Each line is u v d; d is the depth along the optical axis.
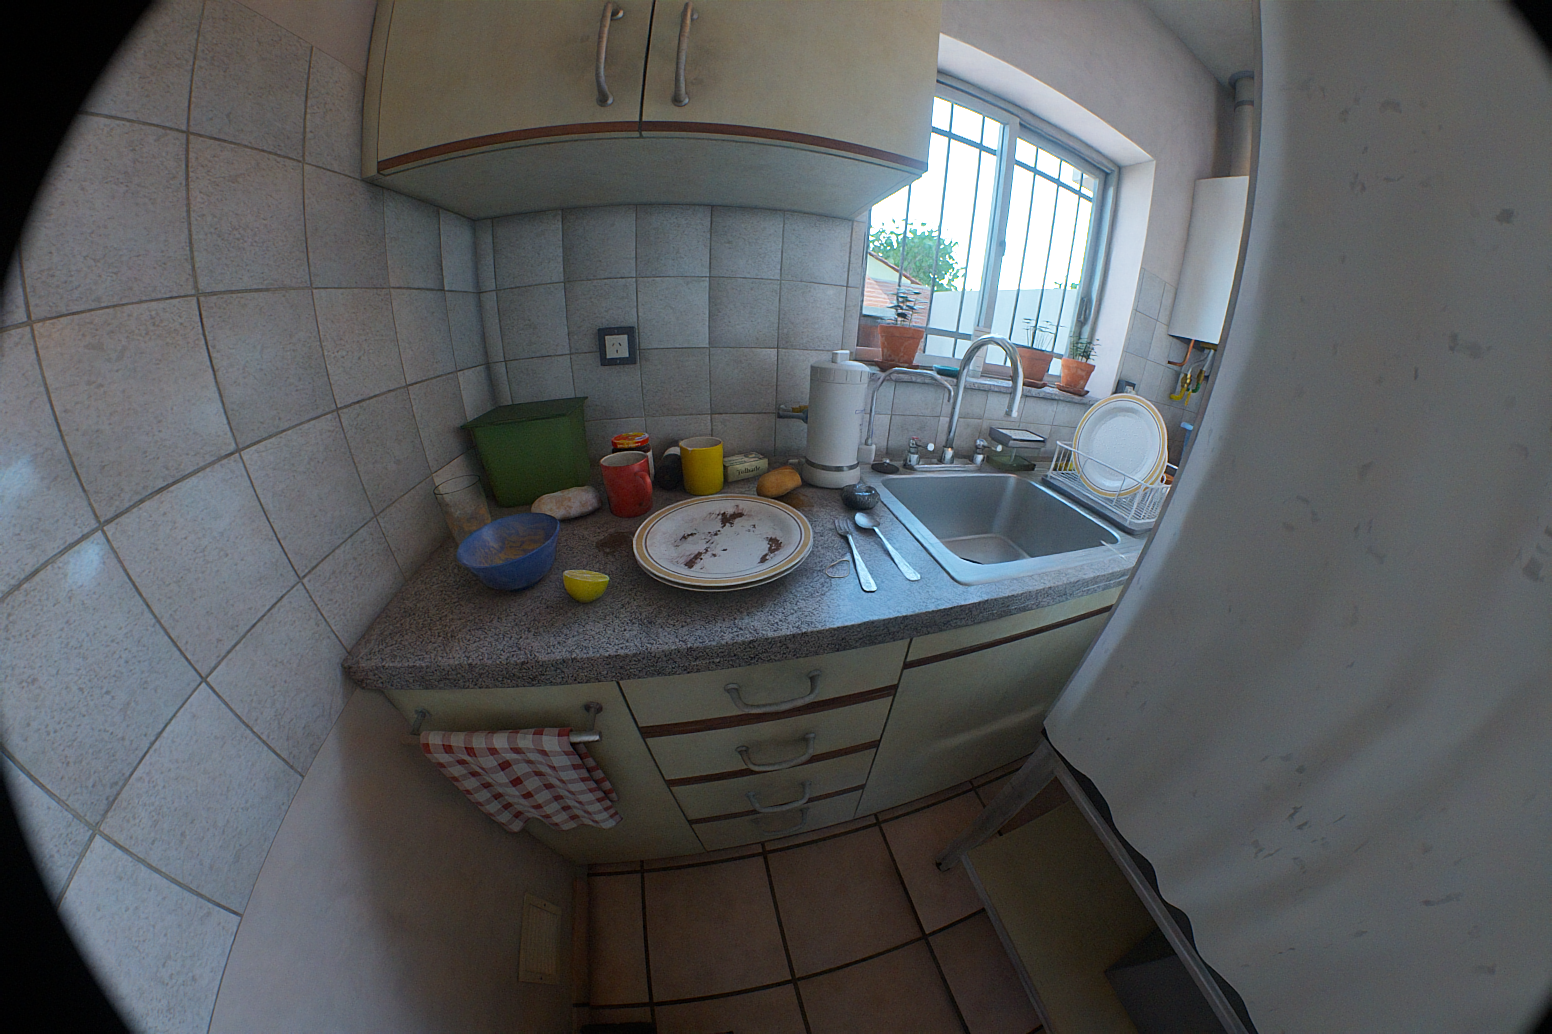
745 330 0.756
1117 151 0.770
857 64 0.317
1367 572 0.140
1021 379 0.660
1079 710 0.419
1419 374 0.092
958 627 0.497
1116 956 0.444
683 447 0.649
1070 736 0.431
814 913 0.719
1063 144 0.801
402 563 0.380
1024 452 1.152
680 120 0.313
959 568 0.545
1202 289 0.907
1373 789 0.109
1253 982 0.129
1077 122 0.698
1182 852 0.261
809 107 0.341
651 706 0.437
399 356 0.356
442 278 0.418
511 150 0.276
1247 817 0.206
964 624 0.498
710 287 0.690
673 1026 0.442
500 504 0.591
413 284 0.354
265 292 0.130
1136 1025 0.306
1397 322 0.099
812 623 0.427
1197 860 0.238
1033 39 0.501
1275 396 0.200
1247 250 0.188
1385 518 0.127
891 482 0.863
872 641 0.456
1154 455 0.681
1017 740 0.915
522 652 0.333
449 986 0.196
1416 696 0.095
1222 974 0.159
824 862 0.840
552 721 0.407
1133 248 0.924
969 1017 0.488
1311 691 0.175
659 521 0.544
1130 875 0.327
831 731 0.582
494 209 0.441
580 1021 0.376
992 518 1.010
